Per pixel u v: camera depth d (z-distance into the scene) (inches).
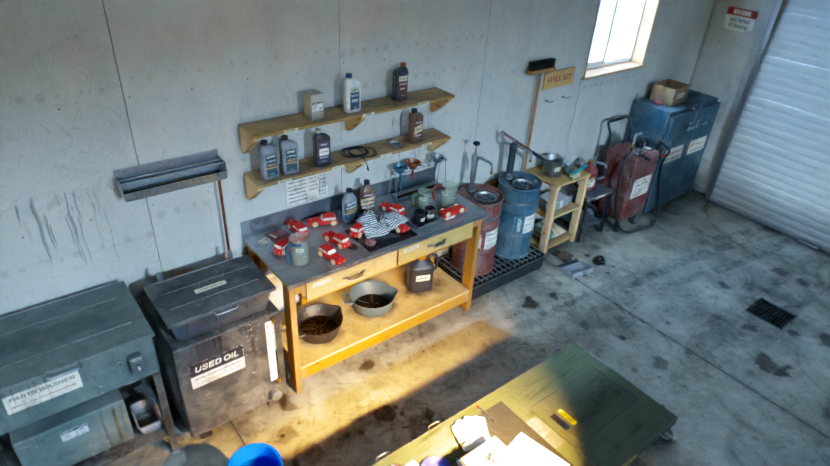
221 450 131.64
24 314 113.64
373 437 137.24
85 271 121.42
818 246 224.13
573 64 192.57
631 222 232.62
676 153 230.18
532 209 186.04
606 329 175.98
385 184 163.57
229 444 133.12
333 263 134.12
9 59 96.92
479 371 157.72
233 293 123.15
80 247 118.48
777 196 231.44
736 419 148.95
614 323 178.64
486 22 159.88
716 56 236.95
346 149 147.90
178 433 134.79
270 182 130.66
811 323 184.76
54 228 113.65
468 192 178.27
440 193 168.06
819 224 222.44
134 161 117.40
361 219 147.40
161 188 118.35
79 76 104.45
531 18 170.22
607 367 131.26
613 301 188.08
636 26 214.48
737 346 173.10
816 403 155.44
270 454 121.79
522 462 102.22
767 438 144.34
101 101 108.57
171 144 120.53
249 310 126.06
